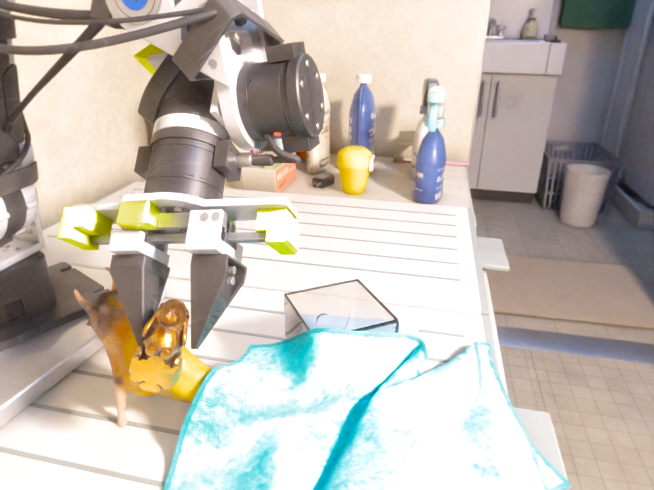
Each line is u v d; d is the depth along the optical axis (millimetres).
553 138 2810
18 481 352
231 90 322
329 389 380
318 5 1175
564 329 1522
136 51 1007
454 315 561
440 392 418
